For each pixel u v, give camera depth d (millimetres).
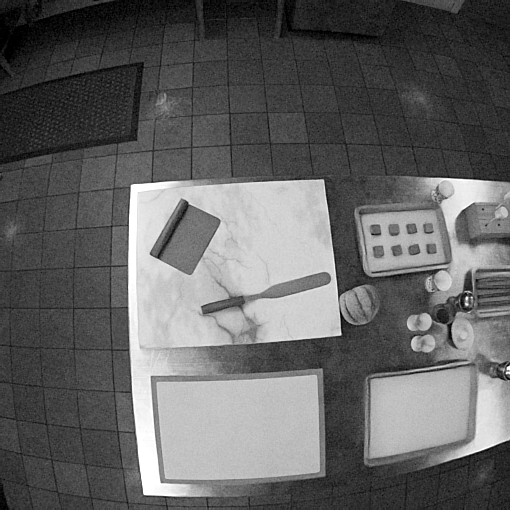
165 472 795
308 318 851
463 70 2139
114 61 2082
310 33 2147
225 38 2124
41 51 2125
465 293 832
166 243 879
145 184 944
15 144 1945
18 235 1838
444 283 863
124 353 1725
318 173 1927
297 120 1993
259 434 821
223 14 2176
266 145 1956
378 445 811
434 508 1549
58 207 1873
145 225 891
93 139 1946
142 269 869
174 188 911
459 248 922
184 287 862
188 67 2067
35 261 1809
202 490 789
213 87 2033
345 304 823
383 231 922
